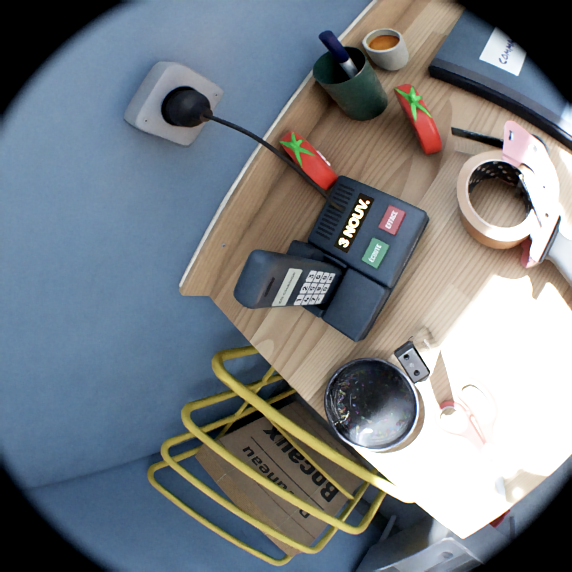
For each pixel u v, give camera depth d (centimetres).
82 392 43.2
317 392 39.8
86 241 29.4
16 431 33.4
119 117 22.9
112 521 53.1
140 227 34.3
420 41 30.9
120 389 51.2
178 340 55.5
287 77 32.9
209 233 42.9
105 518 52.6
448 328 31.2
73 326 34.7
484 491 26.1
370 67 27.9
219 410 97.4
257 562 64.5
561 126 20.1
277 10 23.7
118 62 18.4
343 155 38.4
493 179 28.0
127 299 39.9
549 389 23.6
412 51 31.9
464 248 30.3
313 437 50.2
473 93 27.8
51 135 18.6
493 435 26.2
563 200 22.9
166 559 51.7
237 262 47.7
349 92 30.1
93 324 37.5
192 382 70.5
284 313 42.9
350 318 34.2
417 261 33.4
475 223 25.1
